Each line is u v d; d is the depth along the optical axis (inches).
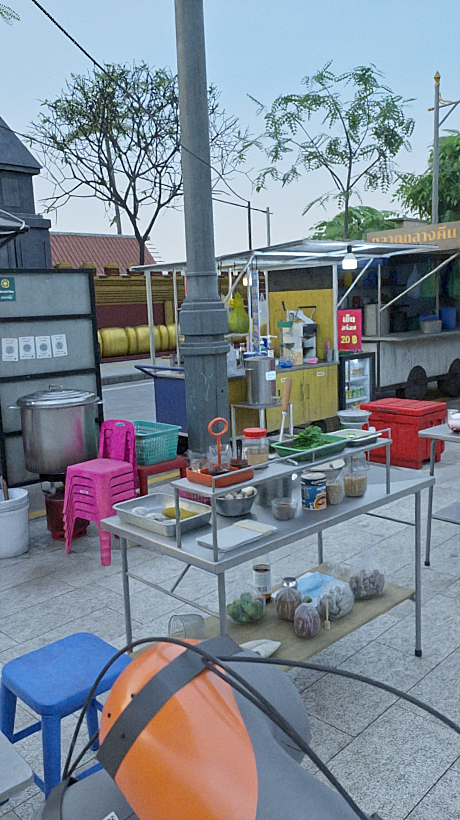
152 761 19.36
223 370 177.56
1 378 172.88
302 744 19.08
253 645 90.89
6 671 77.79
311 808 18.44
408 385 341.90
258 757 19.21
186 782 18.82
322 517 88.28
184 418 245.06
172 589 85.41
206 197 171.02
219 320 174.13
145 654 22.11
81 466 158.46
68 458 164.53
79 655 80.50
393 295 434.93
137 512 89.49
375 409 232.00
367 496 96.75
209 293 174.08
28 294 176.47
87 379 189.87
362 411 113.64
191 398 177.92
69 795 24.35
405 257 352.09
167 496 94.68
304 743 19.09
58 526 169.95
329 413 270.41
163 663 21.32
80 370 187.15
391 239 305.75
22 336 176.44
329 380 268.60
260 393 225.55
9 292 173.14
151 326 252.03
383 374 327.08
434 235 290.19
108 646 82.28
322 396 266.39
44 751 71.56
